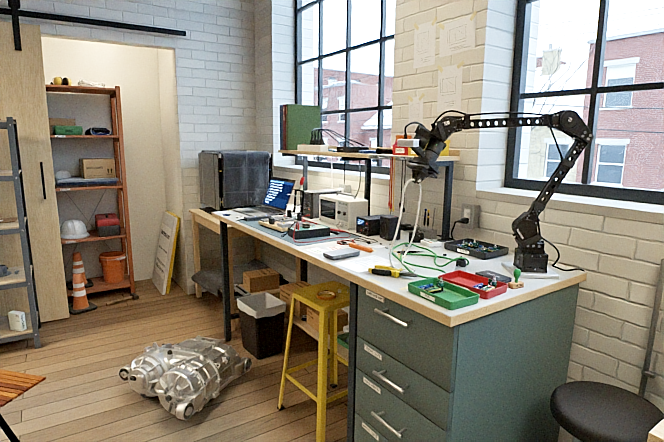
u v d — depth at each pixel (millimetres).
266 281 3280
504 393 1391
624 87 1606
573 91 1767
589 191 1744
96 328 3102
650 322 1417
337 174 2893
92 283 3710
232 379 2364
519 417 1474
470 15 1899
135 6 3222
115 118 3798
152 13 3295
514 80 1977
